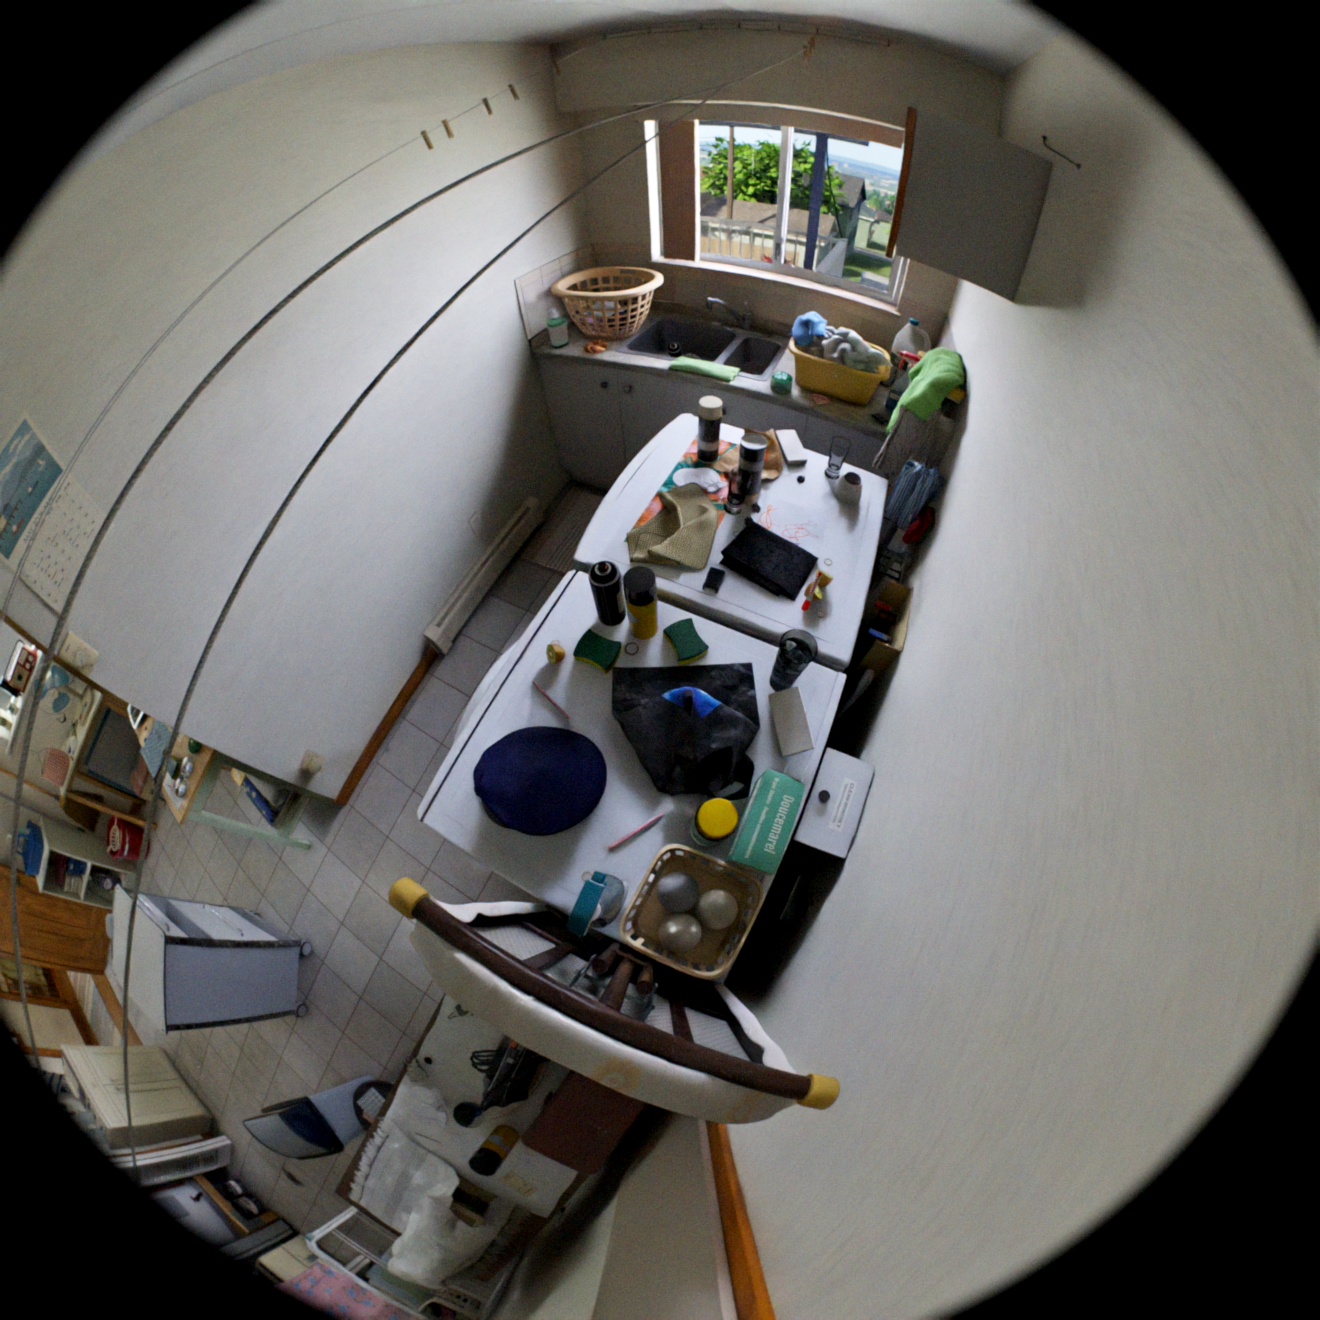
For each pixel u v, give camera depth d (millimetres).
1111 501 297
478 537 2109
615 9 420
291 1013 1152
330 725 1591
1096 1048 95
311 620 1361
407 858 1667
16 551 293
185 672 909
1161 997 73
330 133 493
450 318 1347
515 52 651
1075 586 354
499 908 582
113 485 538
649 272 1685
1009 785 375
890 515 1182
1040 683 383
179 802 985
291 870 1607
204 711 1001
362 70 372
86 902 959
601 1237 383
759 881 703
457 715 1982
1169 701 177
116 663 664
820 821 820
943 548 915
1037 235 432
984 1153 102
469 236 1183
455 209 1053
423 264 1103
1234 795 89
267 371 841
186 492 763
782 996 678
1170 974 77
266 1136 501
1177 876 113
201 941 840
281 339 826
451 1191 452
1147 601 225
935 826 506
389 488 1488
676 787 825
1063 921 202
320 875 1607
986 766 442
